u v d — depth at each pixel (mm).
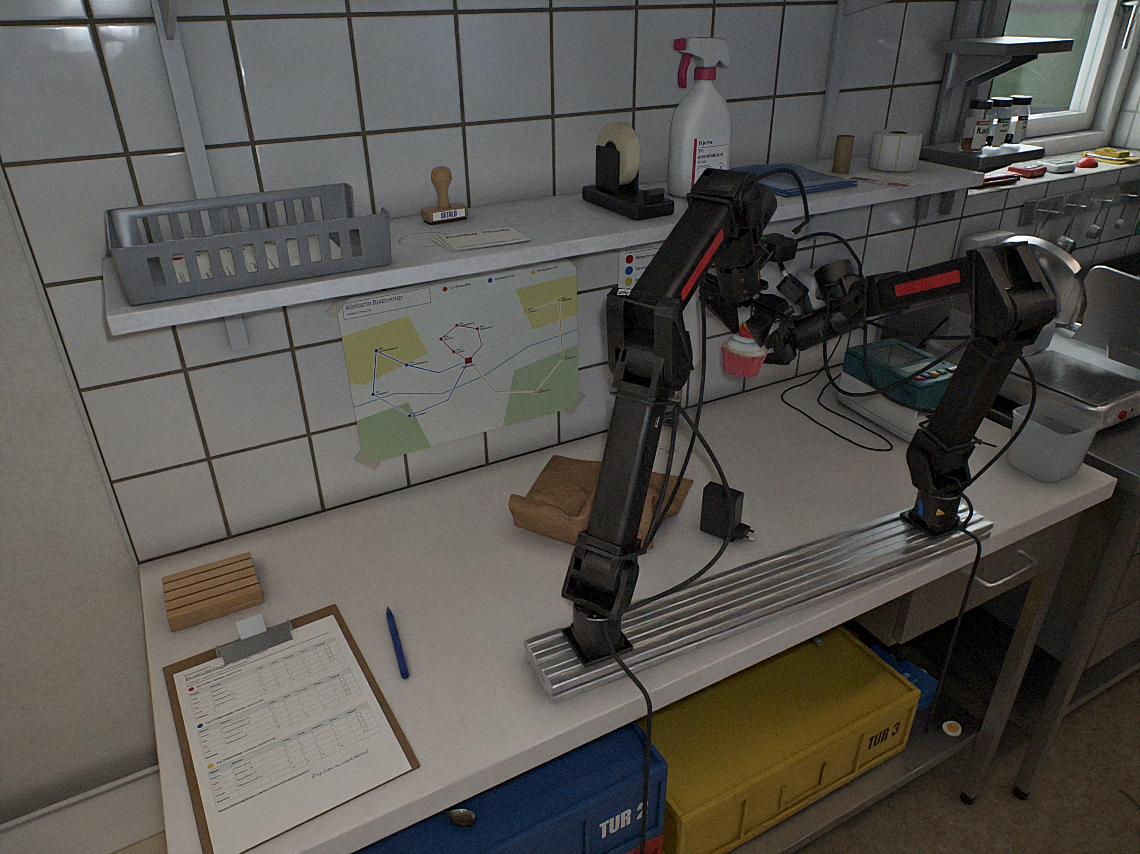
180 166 1028
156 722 956
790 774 1503
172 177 1029
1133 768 1910
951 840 1755
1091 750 1956
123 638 1268
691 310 1549
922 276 1132
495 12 1138
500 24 1147
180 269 947
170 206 999
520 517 1261
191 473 1206
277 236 888
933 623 1333
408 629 1091
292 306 1173
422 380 1328
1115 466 1438
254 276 896
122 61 953
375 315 1240
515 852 1165
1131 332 1551
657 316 873
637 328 929
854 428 1572
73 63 931
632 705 981
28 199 965
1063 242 1998
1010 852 1729
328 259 927
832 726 1549
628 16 1235
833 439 1534
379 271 948
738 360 1176
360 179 1144
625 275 1438
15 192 956
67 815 1279
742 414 1630
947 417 1139
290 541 1271
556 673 978
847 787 1628
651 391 912
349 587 1170
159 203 1034
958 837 1761
